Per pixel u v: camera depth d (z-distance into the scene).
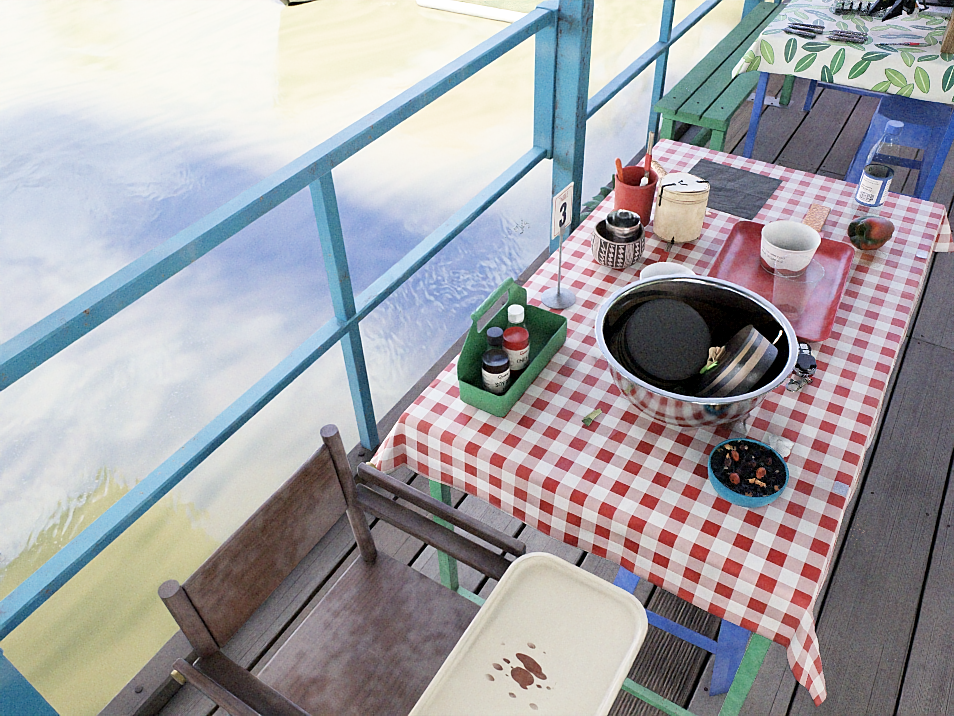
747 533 1.163
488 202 2.294
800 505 1.198
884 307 1.546
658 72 3.255
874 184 1.716
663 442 1.302
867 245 1.655
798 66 2.645
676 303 1.363
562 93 2.372
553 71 2.333
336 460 1.177
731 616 1.168
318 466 1.148
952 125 2.533
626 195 1.722
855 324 1.510
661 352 1.331
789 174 1.945
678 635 1.661
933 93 2.470
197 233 1.402
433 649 1.218
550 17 2.230
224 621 1.063
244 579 1.075
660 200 1.690
